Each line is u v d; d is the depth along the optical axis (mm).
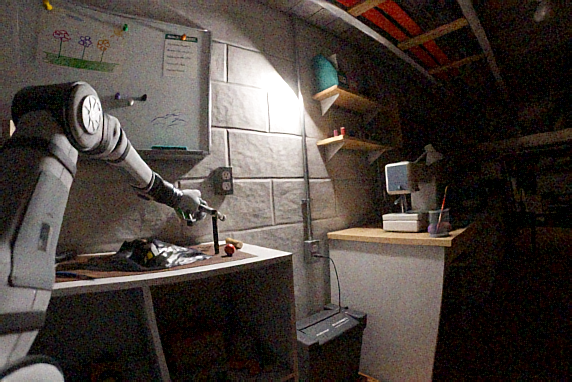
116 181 767
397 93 1943
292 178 1214
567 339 1035
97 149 368
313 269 1260
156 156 803
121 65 759
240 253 712
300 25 1326
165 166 875
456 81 2063
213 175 985
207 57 969
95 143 355
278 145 1177
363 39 1542
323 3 914
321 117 1359
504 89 1638
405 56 1334
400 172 1062
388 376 957
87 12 679
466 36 1073
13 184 195
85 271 474
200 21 964
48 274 204
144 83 816
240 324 927
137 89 800
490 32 1281
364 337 1090
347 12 974
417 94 2226
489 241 1477
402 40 1202
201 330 735
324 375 860
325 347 854
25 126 227
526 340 1053
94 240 706
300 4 1191
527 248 2582
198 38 944
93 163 719
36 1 601
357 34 1483
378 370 1006
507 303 1430
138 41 793
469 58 1253
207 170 971
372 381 999
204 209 763
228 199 1016
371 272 1078
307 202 1227
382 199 1662
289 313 678
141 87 809
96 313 671
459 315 1441
